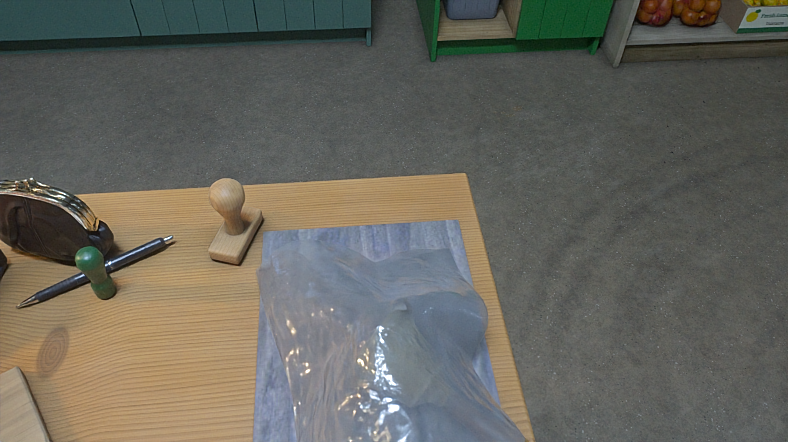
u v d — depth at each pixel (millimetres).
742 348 1603
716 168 2055
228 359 524
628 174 2028
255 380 511
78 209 540
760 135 2173
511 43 2453
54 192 535
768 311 1681
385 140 2115
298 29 2383
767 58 2493
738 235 1861
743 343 1613
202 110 2202
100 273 537
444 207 645
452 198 654
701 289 1726
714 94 2326
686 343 1610
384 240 613
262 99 2250
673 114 2241
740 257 1805
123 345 531
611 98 2297
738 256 1807
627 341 1610
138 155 2040
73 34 2306
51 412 490
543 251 1805
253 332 542
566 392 1512
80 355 523
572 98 2292
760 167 2063
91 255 523
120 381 508
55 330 539
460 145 2106
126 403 496
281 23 2358
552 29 2354
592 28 2369
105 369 515
